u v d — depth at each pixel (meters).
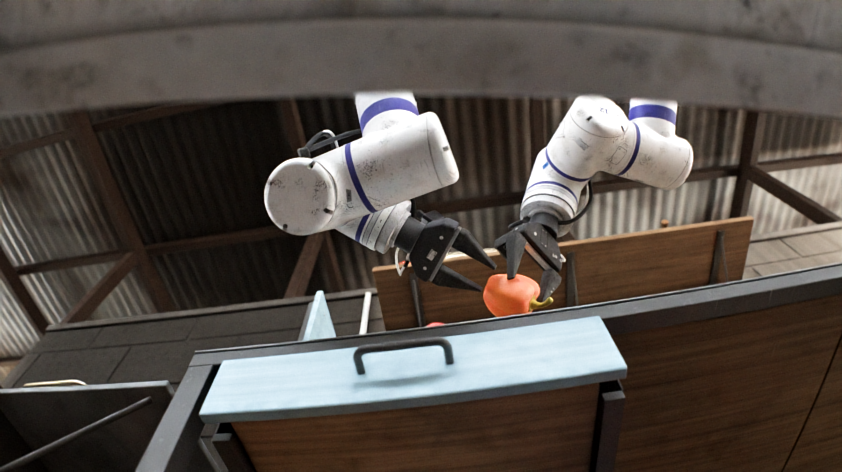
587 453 0.560
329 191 0.595
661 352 0.600
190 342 1.675
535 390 0.487
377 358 0.552
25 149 2.312
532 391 0.488
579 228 2.691
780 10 0.244
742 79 0.229
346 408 0.498
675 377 0.623
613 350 0.500
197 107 2.240
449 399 0.491
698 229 1.386
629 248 1.416
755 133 2.217
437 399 0.491
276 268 2.825
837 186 2.561
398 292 1.485
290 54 0.227
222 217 2.636
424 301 1.501
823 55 0.221
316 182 0.595
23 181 2.484
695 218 2.676
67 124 2.331
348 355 0.564
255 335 1.659
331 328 1.205
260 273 2.829
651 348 0.596
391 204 0.636
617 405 0.501
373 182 0.602
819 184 2.549
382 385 0.511
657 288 1.486
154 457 0.465
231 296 2.914
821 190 2.577
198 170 2.489
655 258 1.433
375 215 0.726
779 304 0.557
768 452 0.718
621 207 2.631
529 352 0.521
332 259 2.586
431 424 0.529
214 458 1.189
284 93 0.236
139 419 0.677
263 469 0.571
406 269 1.446
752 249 1.639
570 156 0.802
